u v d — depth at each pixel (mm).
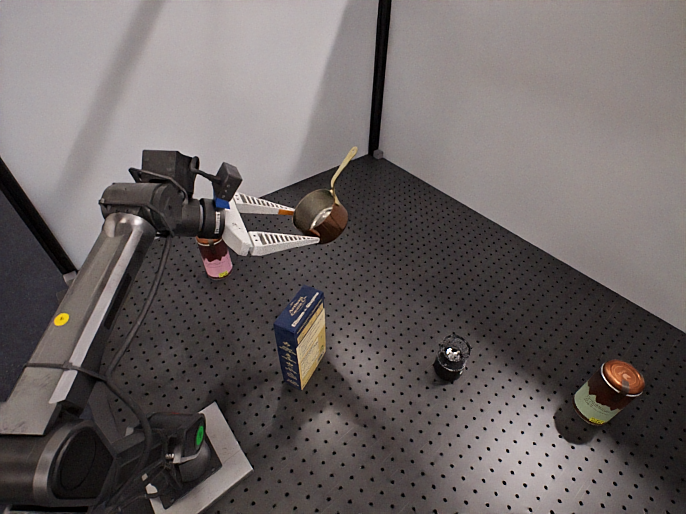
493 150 1094
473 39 1001
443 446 690
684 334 892
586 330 893
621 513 620
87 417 1497
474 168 1173
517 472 661
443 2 1024
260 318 895
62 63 751
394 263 1047
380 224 1175
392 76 1279
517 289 985
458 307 935
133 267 406
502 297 963
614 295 978
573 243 1021
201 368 794
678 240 827
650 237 868
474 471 661
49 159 823
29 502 279
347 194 1295
